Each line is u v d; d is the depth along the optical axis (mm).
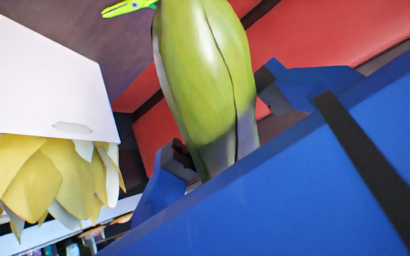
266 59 838
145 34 455
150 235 62
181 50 54
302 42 763
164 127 1163
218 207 51
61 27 368
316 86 62
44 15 339
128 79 578
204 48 54
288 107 86
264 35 844
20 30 333
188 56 55
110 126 422
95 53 450
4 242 698
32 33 352
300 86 68
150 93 1239
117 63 504
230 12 55
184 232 54
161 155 106
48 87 331
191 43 53
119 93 623
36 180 270
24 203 248
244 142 81
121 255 67
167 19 53
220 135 73
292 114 815
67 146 334
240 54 59
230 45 56
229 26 55
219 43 54
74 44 409
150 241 61
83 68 428
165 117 1159
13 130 258
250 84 69
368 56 665
